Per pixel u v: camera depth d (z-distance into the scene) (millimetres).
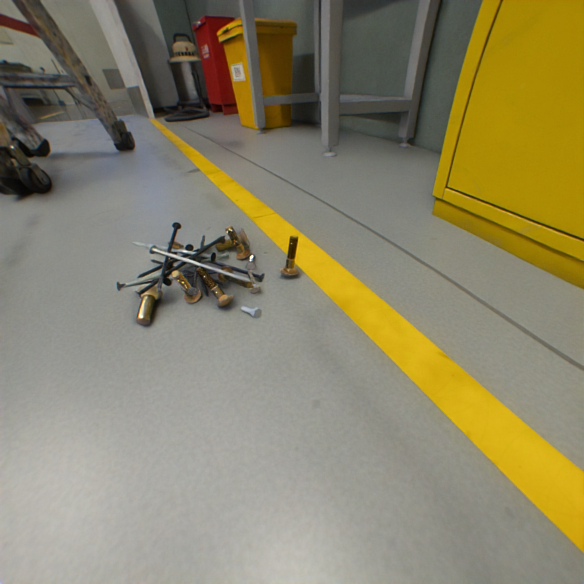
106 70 7175
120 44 2076
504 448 203
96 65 7039
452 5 726
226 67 1937
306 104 1497
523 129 334
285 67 1240
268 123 1388
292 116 1674
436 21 770
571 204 320
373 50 986
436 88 843
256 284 355
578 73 281
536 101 314
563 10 279
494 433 212
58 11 6375
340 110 801
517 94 327
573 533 165
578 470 189
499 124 355
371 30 961
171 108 2944
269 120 1379
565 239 339
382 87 1020
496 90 343
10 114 1087
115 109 4181
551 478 186
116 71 7275
